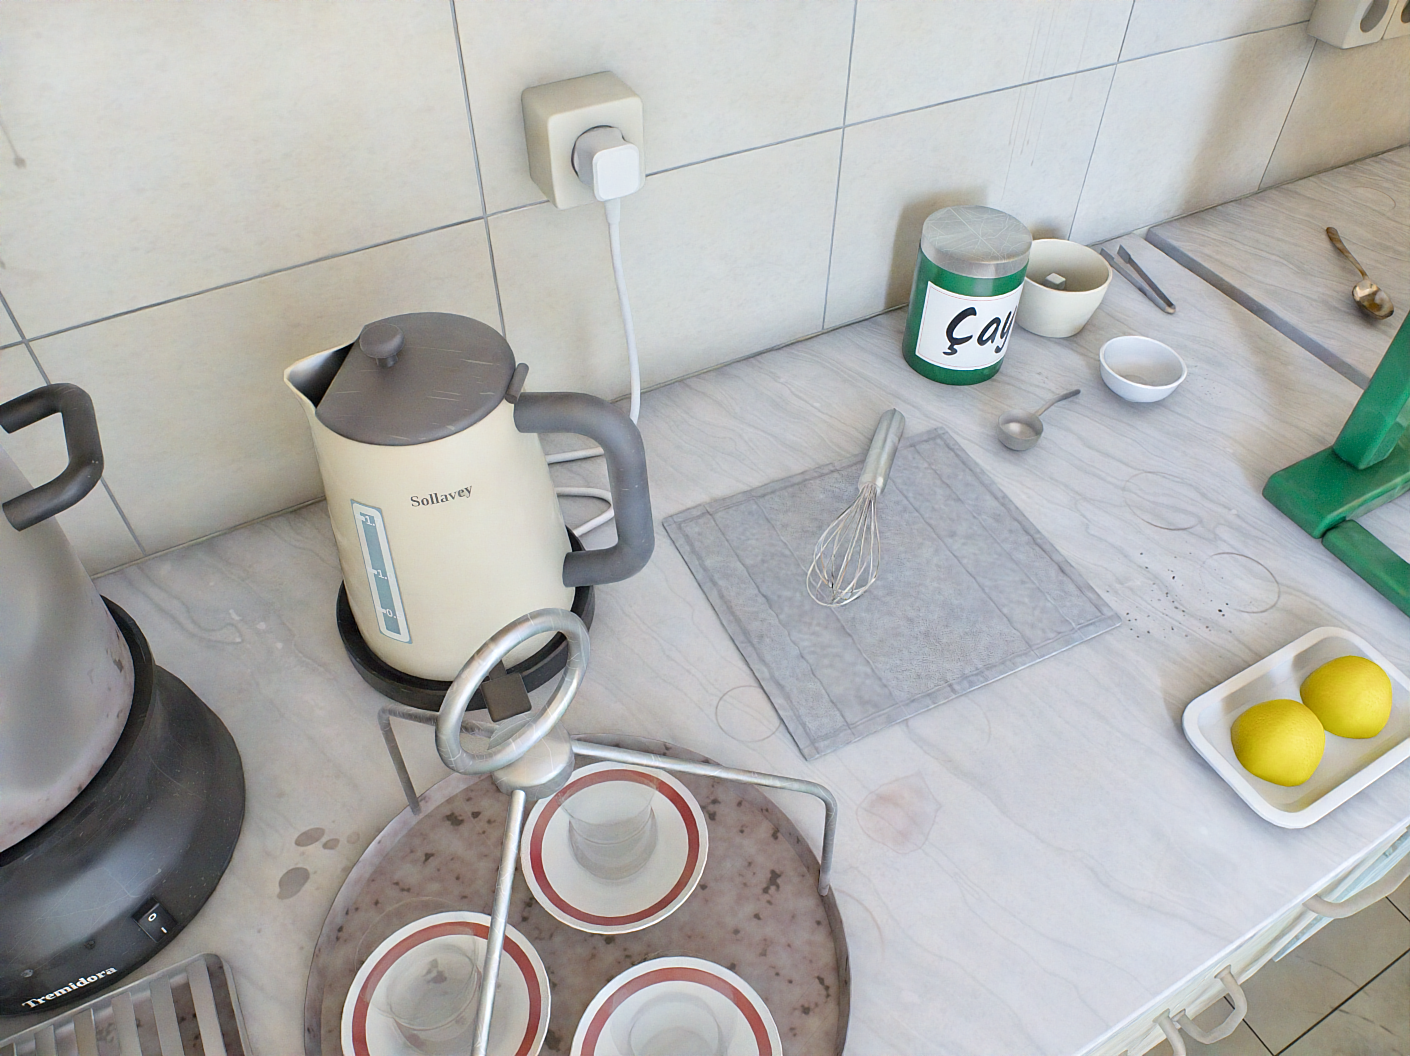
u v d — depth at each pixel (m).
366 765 0.650
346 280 0.700
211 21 0.557
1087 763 0.660
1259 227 1.120
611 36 0.679
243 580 0.751
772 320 0.928
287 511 0.801
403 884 0.593
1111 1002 0.557
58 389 0.462
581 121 0.660
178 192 0.608
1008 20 0.833
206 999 0.535
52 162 0.562
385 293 0.721
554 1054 0.531
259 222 0.644
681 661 0.709
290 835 0.616
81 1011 0.530
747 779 0.457
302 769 0.647
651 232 0.800
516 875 0.598
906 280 0.981
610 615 0.736
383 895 0.588
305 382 0.601
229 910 0.583
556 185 0.681
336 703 0.681
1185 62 0.971
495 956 0.378
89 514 0.717
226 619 0.726
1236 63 1.008
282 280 0.677
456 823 0.620
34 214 0.575
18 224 0.574
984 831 0.626
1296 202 1.161
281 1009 0.546
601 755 0.403
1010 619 0.736
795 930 0.579
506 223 0.733
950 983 0.564
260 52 0.580
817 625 0.729
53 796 0.479
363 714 0.675
